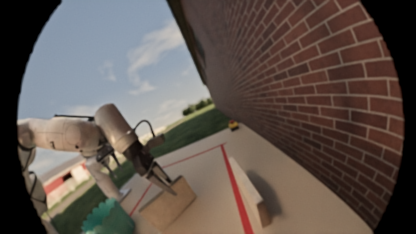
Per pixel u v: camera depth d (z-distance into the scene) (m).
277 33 0.477
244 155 0.467
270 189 0.243
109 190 0.432
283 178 0.252
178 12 2.886
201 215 0.255
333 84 0.301
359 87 0.170
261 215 0.145
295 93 0.614
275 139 1.245
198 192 0.360
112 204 0.283
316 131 0.527
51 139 0.075
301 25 0.295
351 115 0.247
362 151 0.200
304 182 0.199
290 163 0.285
